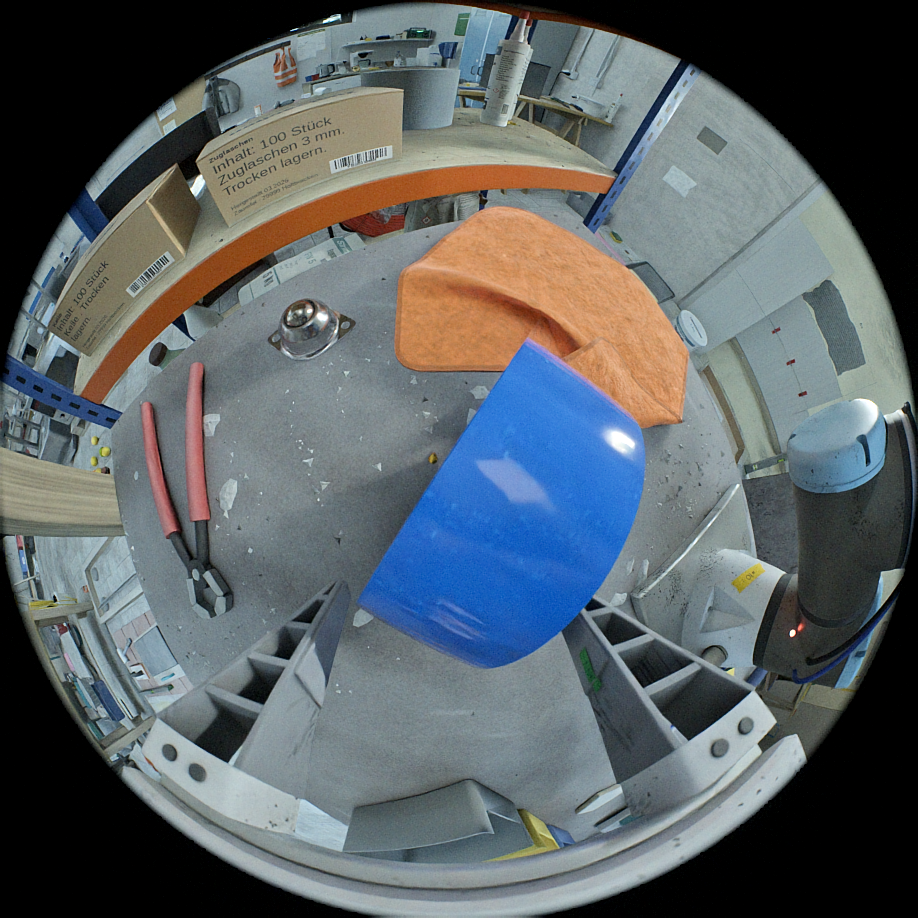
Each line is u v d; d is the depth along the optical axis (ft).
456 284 0.632
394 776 0.462
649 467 0.691
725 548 0.640
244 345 0.608
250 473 0.566
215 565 0.515
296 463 0.585
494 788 0.479
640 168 2.713
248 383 0.596
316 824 1.700
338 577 0.559
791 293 1.517
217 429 0.568
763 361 2.976
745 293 2.451
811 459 0.199
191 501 0.482
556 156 0.755
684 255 3.461
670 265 3.934
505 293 0.608
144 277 0.379
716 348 3.999
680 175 2.112
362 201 0.645
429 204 1.393
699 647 0.495
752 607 0.388
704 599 0.543
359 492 0.594
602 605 0.222
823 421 0.204
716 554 0.629
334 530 0.574
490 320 0.688
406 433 0.625
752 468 3.813
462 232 0.731
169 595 0.468
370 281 0.678
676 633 0.576
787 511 1.609
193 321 1.205
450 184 0.713
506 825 0.353
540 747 0.526
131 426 0.515
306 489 0.580
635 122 1.722
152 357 0.777
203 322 1.264
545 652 0.582
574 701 0.564
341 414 0.614
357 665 0.528
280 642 0.185
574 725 0.549
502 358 0.673
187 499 0.527
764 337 2.717
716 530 0.643
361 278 0.677
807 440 0.229
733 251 2.366
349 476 0.596
